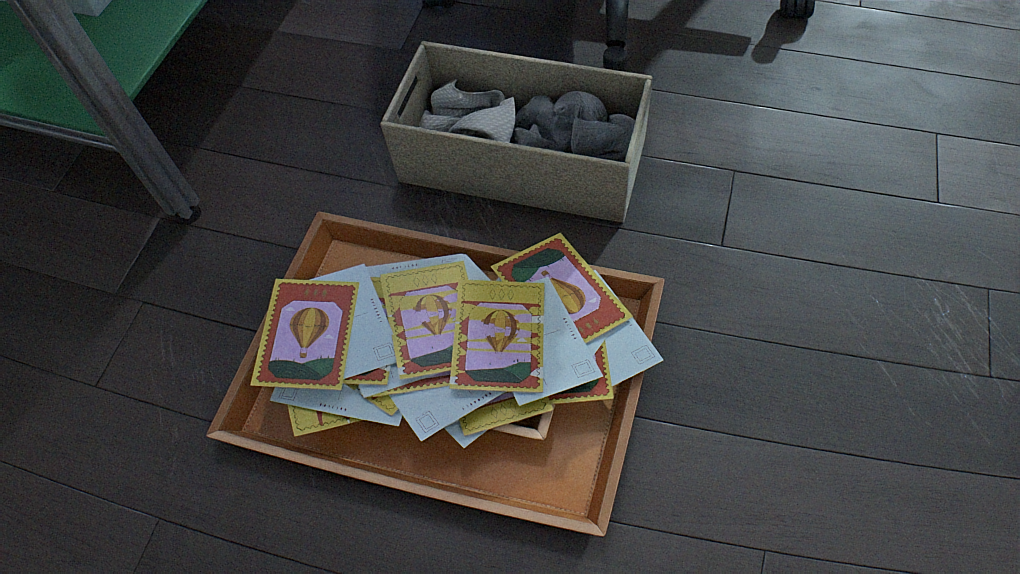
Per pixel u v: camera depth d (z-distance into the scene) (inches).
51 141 49.56
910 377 38.29
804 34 53.54
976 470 35.05
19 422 37.81
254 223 45.41
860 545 33.27
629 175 41.53
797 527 34.00
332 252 43.76
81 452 36.88
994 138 47.48
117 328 41.27
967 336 39.49
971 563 32.30
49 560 33.38
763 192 45.76
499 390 35.58
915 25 53.75
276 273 43.31
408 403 35.72
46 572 33.00
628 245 43.86
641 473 35.98
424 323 38.09
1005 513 33.61
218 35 55.16
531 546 33.99
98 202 46.56
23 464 36.39
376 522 34.82
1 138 49.81
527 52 53.27
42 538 34.05
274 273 43.31
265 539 34.31
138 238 44.88
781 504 34.72
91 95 36.04
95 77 35.64
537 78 46.18
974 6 54.76
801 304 41.18
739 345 39.89
